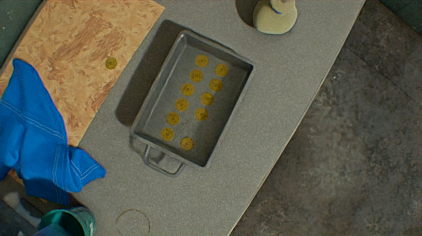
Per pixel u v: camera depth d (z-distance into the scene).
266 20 0.605
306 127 1.541
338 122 1.541
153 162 0.660
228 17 0.666
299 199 1.535
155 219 0.658
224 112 0.658
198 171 0.660
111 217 0.658
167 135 0.655
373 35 1.550
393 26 1.551
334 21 0.665
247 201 0.658
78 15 0.666
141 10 0.665
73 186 0.633
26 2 0.621
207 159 0.624
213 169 0.660
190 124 0.657
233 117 0.607
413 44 1.549
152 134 0.657
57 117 0.648
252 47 0.664
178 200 0.659
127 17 0.665
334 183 1.536
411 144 1.539
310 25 0.665
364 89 1.544
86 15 0.666
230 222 0.658
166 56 0.664
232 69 0.659
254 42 0.665
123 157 0.660
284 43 0.664
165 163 0.660
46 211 0.658
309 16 0.666
